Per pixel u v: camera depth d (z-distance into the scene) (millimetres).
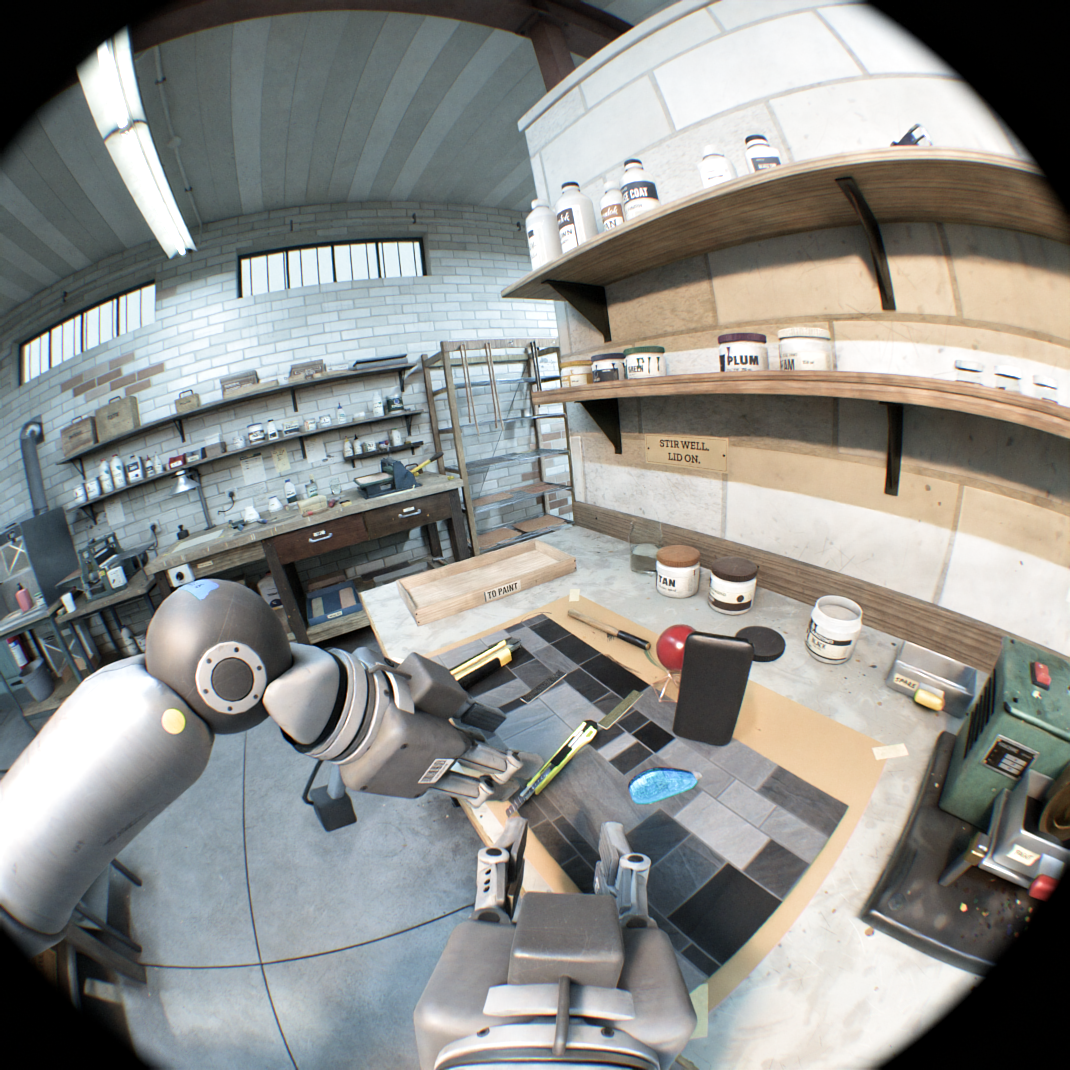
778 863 204
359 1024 367
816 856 193
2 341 721
